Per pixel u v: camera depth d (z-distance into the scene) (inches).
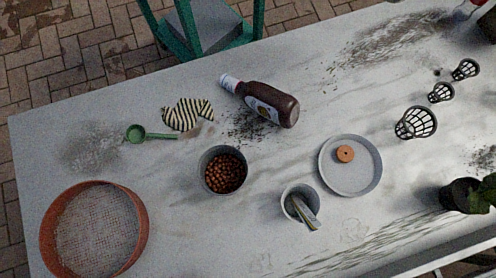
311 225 27.94
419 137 31.34
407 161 33.90
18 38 75.87
